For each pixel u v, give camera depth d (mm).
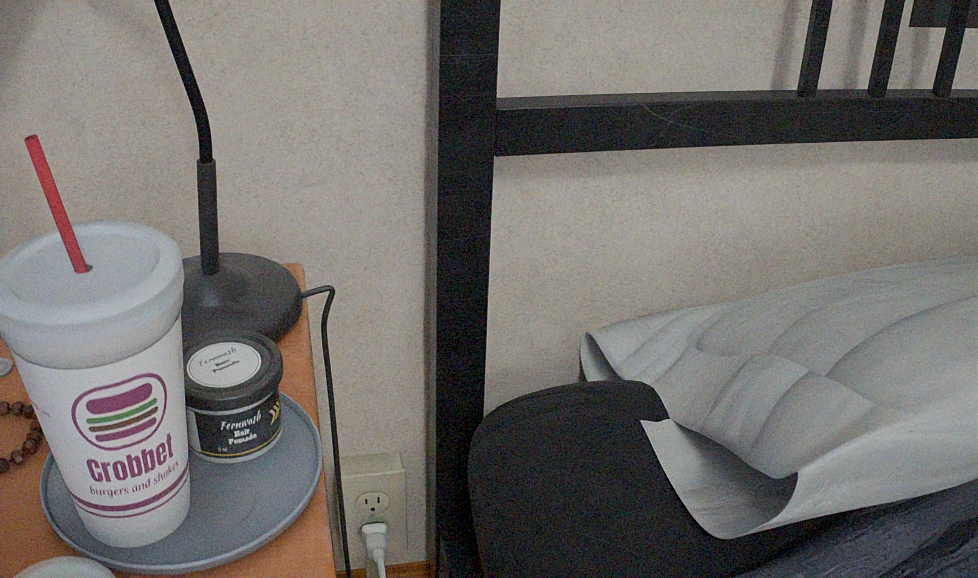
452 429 902
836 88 885
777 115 805
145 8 712
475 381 879
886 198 966
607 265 931
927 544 664
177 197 798
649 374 889
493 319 934
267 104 775
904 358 597
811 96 805
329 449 973
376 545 961
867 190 955
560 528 719
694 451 774
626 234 918
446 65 720
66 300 420
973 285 694
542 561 703
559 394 855
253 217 824
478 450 829
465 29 708
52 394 431
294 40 753
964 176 975
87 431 444
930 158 952
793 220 953
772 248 966
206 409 533
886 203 969
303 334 686
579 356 981
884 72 808
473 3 699
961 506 707
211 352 569
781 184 928
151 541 501
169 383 464
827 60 868
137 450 462
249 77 760
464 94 735
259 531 516
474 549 993
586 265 926
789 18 837
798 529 713
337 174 821
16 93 720
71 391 428
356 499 970
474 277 822
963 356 577
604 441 779
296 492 544
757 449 647
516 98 767
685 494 722
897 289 737
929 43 882
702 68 845
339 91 784
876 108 824
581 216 897
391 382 946
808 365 679
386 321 909
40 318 404
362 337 912
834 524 691
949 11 866
